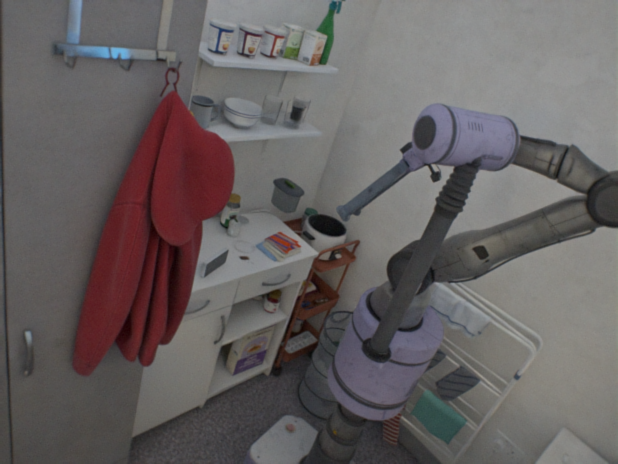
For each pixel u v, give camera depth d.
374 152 2.421
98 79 0.979
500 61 1.919
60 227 1.108
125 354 1.378
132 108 1.065
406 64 2.213
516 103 1.904
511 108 1.920
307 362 2.886
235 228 2.166
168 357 1.971
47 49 0.885
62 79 0.933
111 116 1.042
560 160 1.174
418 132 1.098
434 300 2.078
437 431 2.212
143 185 1.074
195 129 1.072
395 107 2.293
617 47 1.636
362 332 1.537
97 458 1.708
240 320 2.368
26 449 1.437
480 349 2.193
